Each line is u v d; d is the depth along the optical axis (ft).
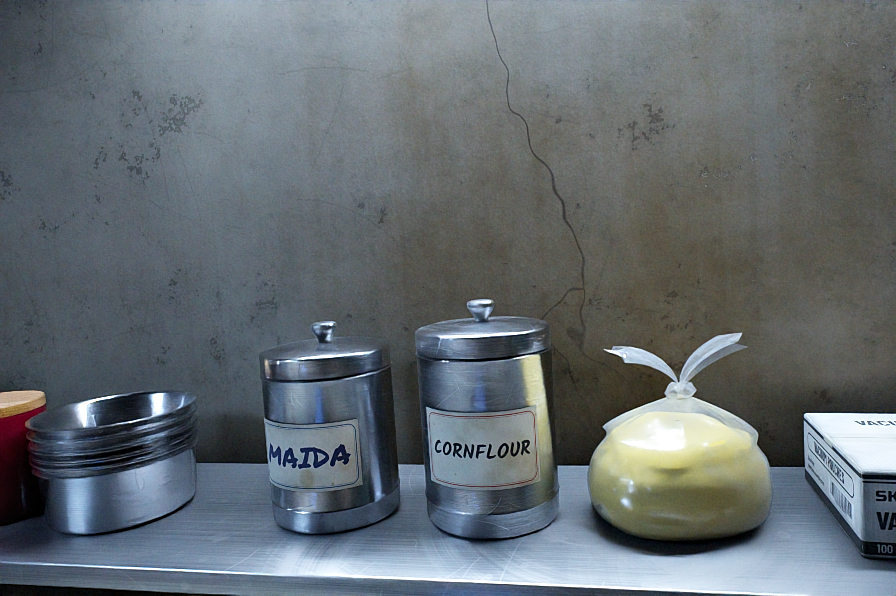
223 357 2.612
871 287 2.118
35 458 1.997
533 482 1.808
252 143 2.506
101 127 2.630
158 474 2.071
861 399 2.154
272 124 2.483
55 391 2.788
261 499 2.212
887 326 2.119
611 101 2.229
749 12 2.118
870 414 1.992
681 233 2.221
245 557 1.790
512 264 2.346
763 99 2.133
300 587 1.677
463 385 1.769
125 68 2.586
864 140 2.085
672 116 2.194
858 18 2.058
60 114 2.663
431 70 2.343
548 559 1.670
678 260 2.231
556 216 2.300
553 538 1.785
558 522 1.884
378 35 2.370
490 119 2.316
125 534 1.995
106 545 1.925
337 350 1.913
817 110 2.104
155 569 1.762
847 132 2.092
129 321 2.684
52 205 2.709
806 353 2.176
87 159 2.656
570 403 2.349
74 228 2.697
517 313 2.359
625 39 2.202
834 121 2.097
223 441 2.646
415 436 2.479
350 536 1.880
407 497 2.147
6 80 2.700
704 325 2.233
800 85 2.108
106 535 1.997
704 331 2.235
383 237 2.434
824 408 2.180
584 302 2.307
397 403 2.482
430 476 1.895
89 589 2.844
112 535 1.994
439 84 2.341
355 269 2.468
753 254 2.181
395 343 2.462
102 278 2.692
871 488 1.555
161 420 2.079
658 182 2.221
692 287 2.230
